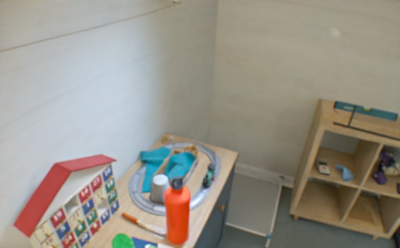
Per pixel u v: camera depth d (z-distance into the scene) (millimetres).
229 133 2143
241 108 1997
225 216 1403
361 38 1458
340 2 1412
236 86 1928
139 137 1138
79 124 766
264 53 1737
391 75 1480
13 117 542
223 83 1956
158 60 1139
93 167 718
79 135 776
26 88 561
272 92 1846
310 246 1625
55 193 585
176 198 687
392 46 1403
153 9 996
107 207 820
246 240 1666
